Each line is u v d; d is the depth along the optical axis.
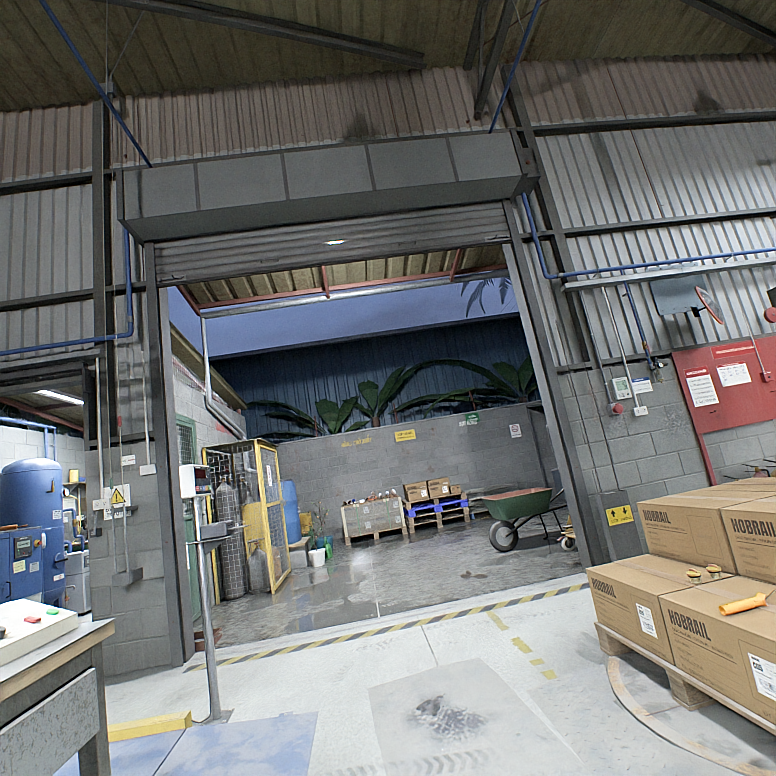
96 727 0.774
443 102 4.251
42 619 0.793
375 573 4.725
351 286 5.537
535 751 1.451
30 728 0.628
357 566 5.288
